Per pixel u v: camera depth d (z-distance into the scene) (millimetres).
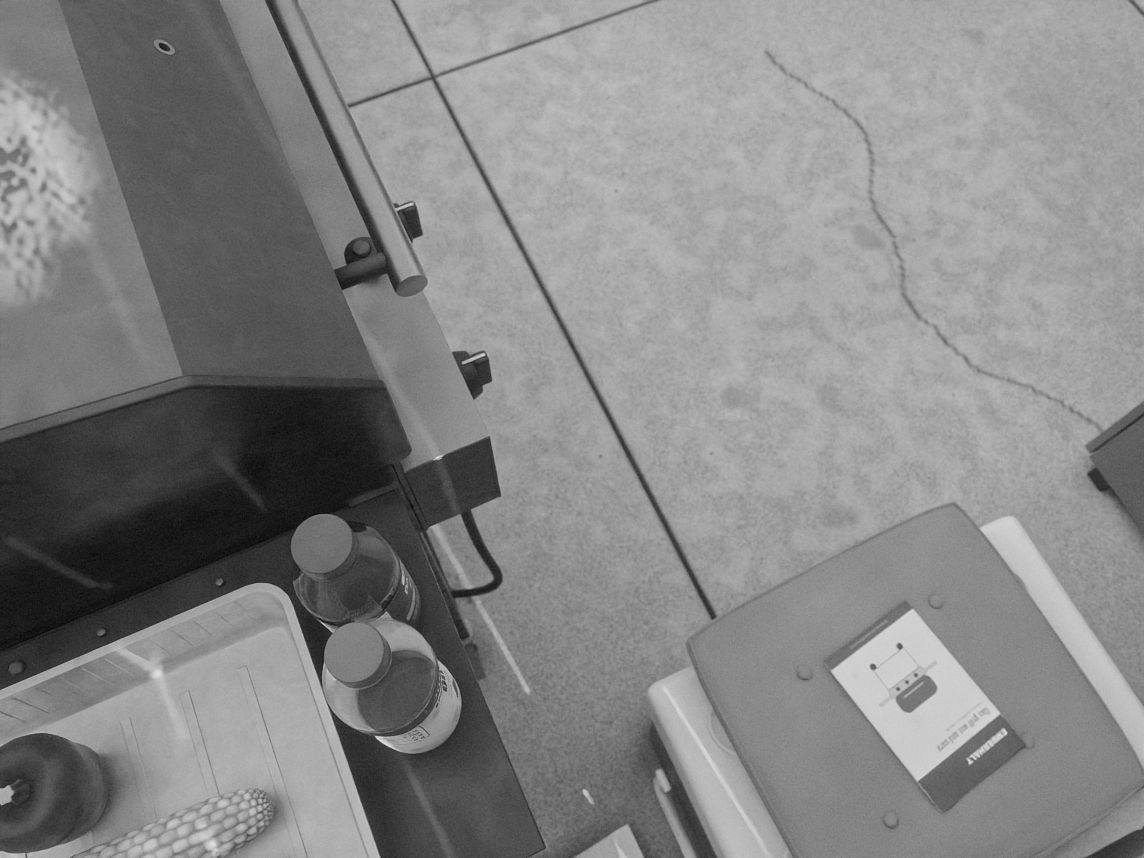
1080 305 1885
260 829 701
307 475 731
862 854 1123
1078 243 1943
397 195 1990
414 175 2010
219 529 746
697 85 2107
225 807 695
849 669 1200
